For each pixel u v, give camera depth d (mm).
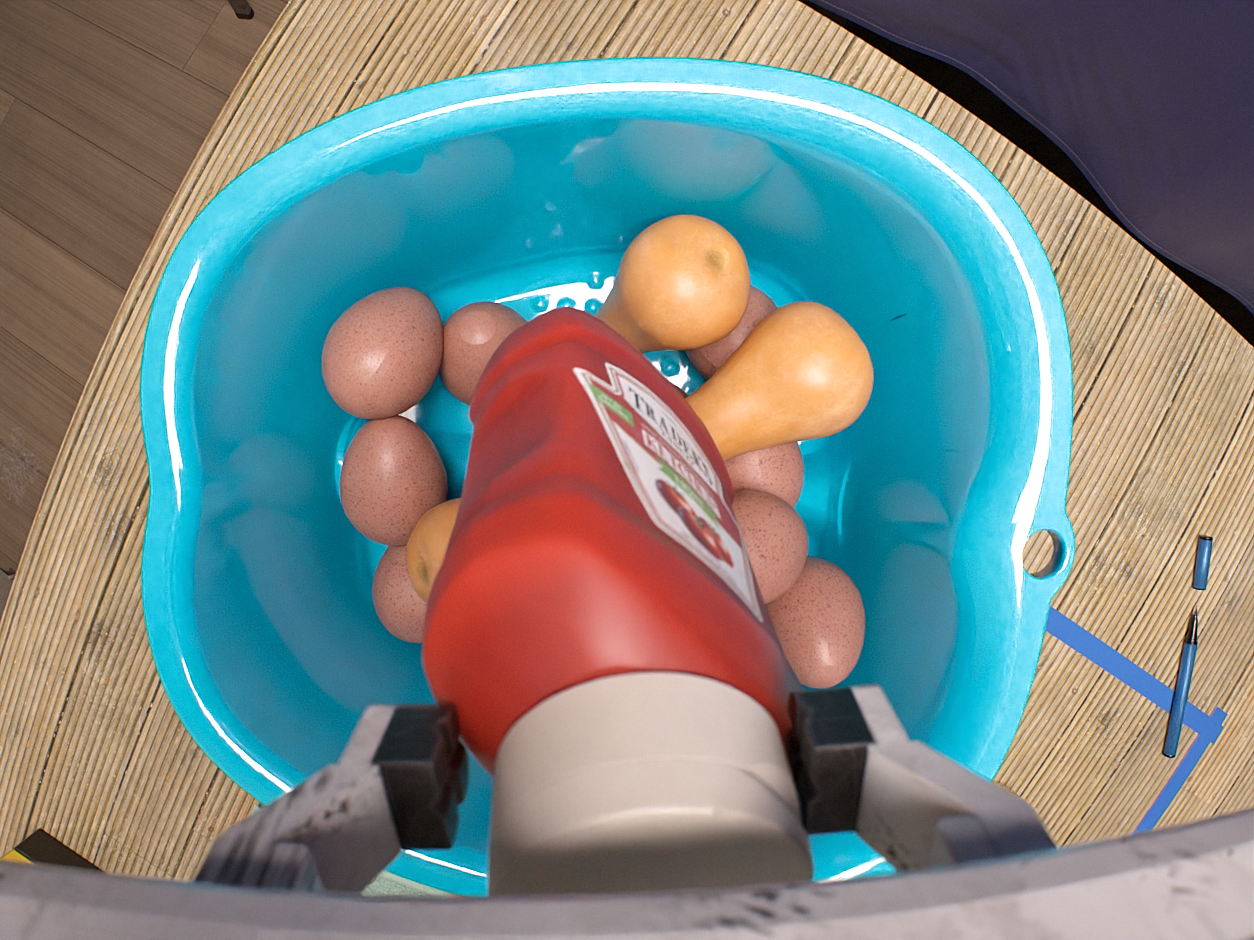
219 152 428
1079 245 448
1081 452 467
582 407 157
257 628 335
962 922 63
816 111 267
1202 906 59
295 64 421
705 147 295
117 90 1082
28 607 464
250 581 334
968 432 316
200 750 480
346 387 345
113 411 447
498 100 263
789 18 425
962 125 436
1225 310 598
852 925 64
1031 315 280
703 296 338
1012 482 292
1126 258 450
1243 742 502
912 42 421
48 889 66
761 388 342
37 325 1133
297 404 360
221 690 300
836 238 347
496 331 373
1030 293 278
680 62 262
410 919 67
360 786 99
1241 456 470
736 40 427
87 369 1147
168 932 63
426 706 116
